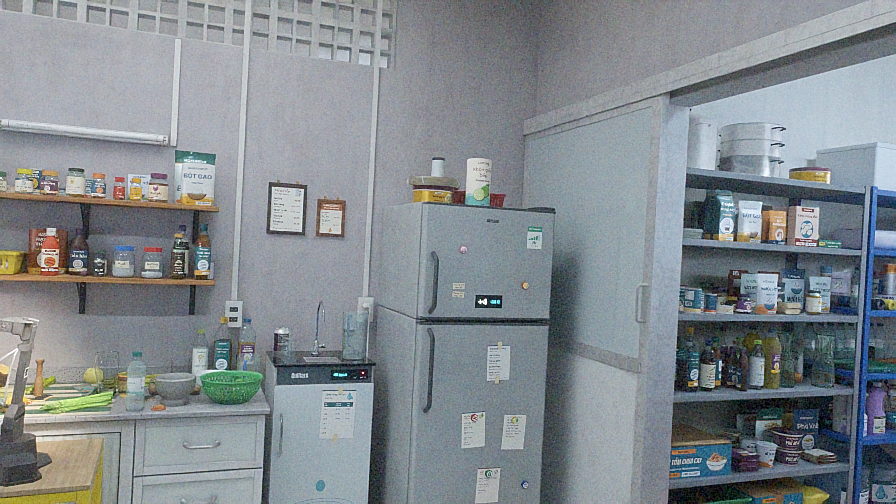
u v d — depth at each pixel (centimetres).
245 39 302.3
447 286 268.6
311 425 280.4
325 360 291.2
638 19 276.8
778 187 319.4
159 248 278.3
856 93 383.6
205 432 247.8
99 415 231.8
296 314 315.6
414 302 272.5
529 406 283.9
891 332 400.1
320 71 316.4
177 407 247.8
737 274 327.2
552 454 315.5
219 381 270.1
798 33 193.4
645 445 253.1
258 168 307.4
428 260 265.3
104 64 283.2
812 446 337.7
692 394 292.1
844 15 179.7
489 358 276.3
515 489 282.5
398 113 331.0
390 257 308.9
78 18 282.7
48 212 277.2
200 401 258.5
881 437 336.6
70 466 202.8
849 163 346.7
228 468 250.6
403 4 330.3
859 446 328.1
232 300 303.5
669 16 258.4
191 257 298.0
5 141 271.0
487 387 276.4
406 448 273.6
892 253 333.3
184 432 245.2
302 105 313.8
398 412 286.3
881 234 335.8
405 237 288.2
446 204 267.4
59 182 266.0
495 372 277.4
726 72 219.4
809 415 339.4
